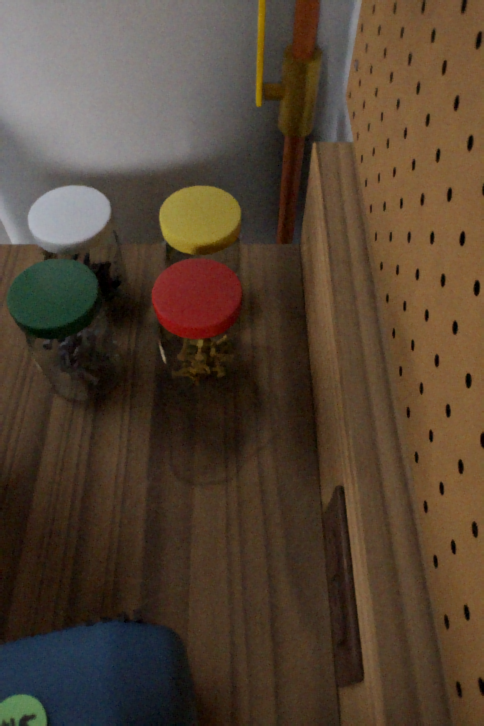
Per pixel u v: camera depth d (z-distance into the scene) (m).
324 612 0.427
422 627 0.303
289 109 0.572
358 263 0.439
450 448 0.241
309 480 0.482
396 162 0.320
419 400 0.282
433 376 0.262
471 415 0.220
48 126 0.687
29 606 0.427
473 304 0.217
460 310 0.230
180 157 0.743
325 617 0.425
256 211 0.924
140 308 0.576
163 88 0.658
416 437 0.287
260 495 0.474
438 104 0.254
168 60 0.633
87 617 0.423
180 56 0.635
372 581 0.315
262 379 0.534
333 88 0.662
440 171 0.252
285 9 0.699
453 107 0.236
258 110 0.768
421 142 0.277
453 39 0.236
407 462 0.353
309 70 0.536
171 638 0.210
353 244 0.449
